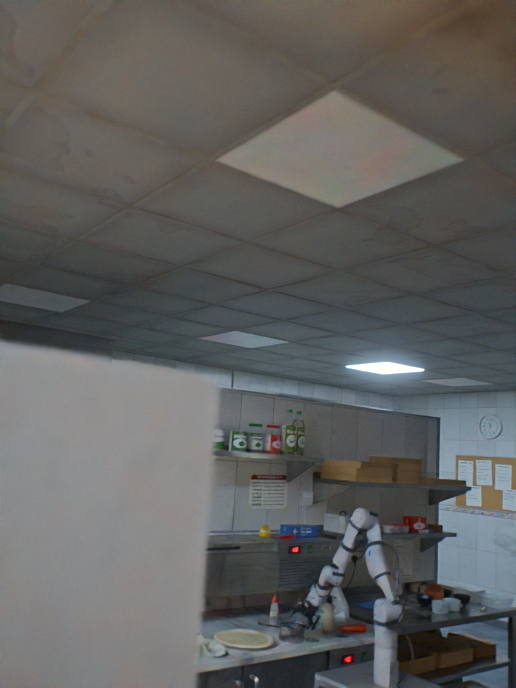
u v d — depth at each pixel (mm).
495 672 5715
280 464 4090
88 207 2690
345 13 1420
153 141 2074
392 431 4752
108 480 727
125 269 3594
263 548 3479
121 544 726
